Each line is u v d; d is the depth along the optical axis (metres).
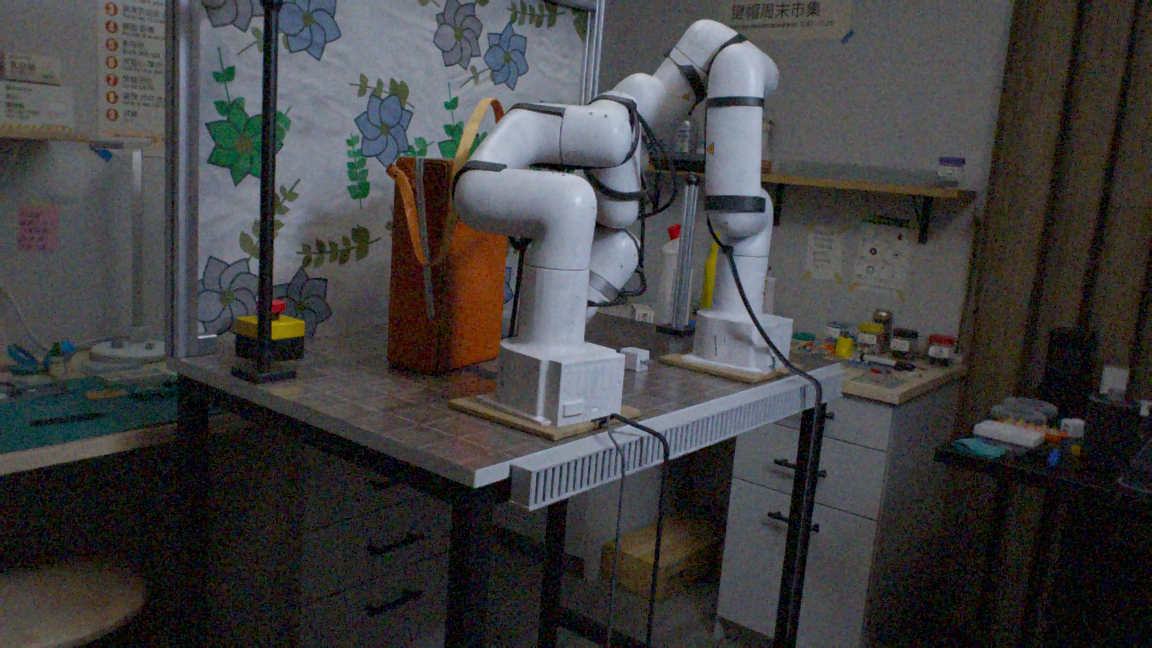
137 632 2.040
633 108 1.271
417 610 1.914
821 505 2.167
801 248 2.726
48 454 1.272
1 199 1.686
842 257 2.651
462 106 1.641
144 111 1.858
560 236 1.076
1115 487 1.475
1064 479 1.497
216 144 1.296
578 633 1.993
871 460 2.082
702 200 2.918
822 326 2.707
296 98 1.381
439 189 1.251
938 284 2.492
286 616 1.689
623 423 1.131
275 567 1.698
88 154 1.790
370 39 1.466
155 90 1.868
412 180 1.267
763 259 1.451
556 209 1.072
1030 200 2.248
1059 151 2.253
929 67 2.457
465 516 0.955
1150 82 2.075
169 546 1.938
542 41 1.771
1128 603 1.581
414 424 1.060
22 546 1.818
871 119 2.565
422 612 1.927
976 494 2.392
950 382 2.348
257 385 1.171
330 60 1.415
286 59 1.357
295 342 1.317
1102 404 1.529
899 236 2.545
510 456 0.976
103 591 1.465
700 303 2.638
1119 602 1.590
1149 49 2.074
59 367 1.622
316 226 1.447
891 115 2.530
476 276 1.334
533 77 1.769
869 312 2.616
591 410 1.097
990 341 2.349
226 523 1.790
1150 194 2.087
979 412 2.382
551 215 1.074
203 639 1.367
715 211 1.355
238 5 1.286
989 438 1.706
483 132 1.691
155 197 1.907
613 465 1.061
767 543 2.264
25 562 1.539
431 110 1.587
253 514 1.728
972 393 2.404
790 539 1.658
